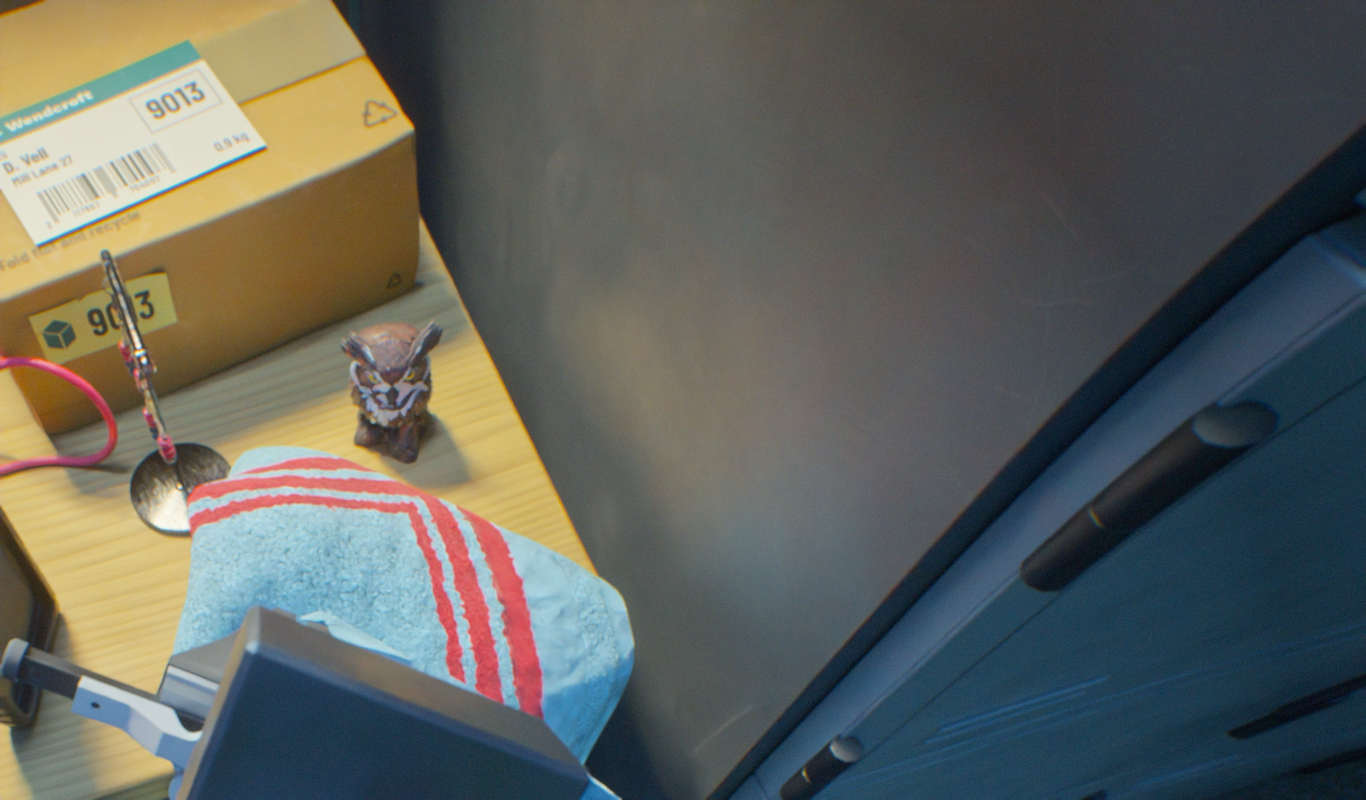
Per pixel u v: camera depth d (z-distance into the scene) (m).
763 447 0.376
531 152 0.489
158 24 0.515
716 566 0.436
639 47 0.381
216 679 0.314
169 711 0.301
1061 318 0.249
